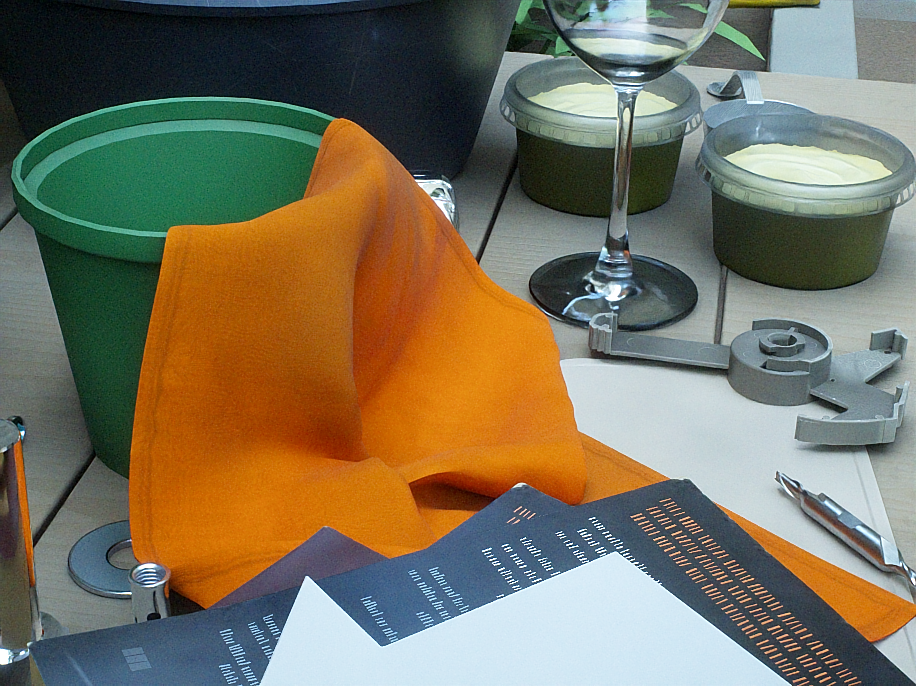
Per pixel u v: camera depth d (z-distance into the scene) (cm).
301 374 60.1
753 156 84.3
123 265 59.4
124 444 64.6
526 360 72.1
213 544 59.5
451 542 45.4
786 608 43.1
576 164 86.0
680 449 68.2
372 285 64.5
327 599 42.9
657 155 86.4
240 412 60.4
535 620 42.3
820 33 228.1
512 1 85.4
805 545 62.7
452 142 87.4
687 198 89.8
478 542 45.4
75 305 62.0
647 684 40.4
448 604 43.1
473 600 43.3
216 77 78.1
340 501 59.4
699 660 41.2
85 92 80.5
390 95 81.3
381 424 68.0
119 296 60.3
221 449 60.5
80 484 65.2
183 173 69.7
